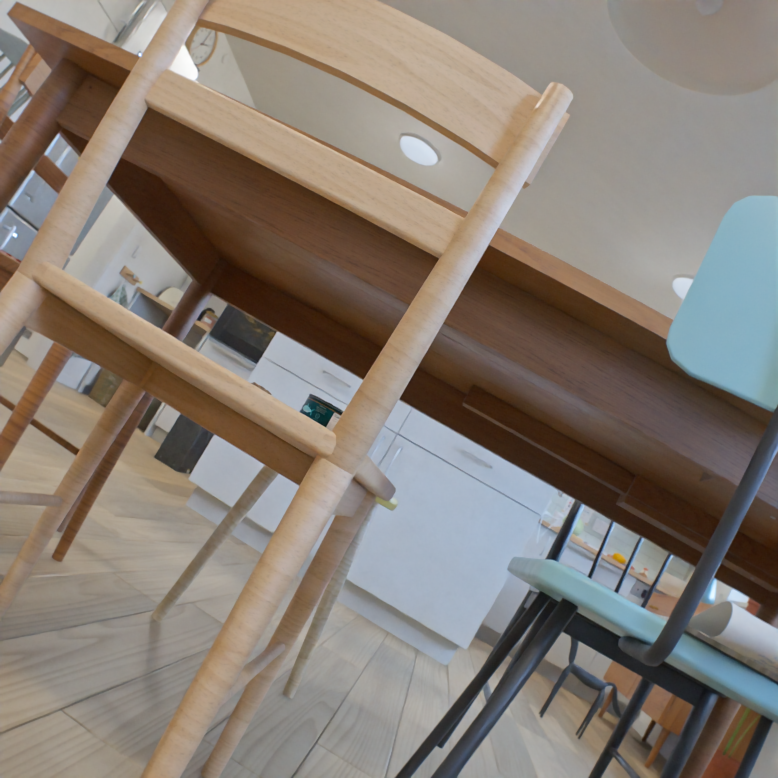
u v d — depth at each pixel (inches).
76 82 38.28
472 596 116.34
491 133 24.99
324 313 64.24
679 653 20.88
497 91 25.12
